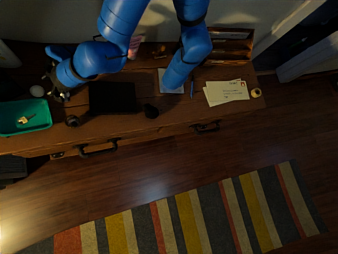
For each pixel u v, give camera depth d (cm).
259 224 181.2
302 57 202.5
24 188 136.7
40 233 134.1
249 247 173.5
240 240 172.5
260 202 186.7
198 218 166.0
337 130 237.2
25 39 79.0
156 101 89.9
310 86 242.8
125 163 158.9
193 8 46.1
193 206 167.0
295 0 96.0
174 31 93.1
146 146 167.0
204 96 98.2
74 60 47.0
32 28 74.6
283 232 186.4
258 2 88.7
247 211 180.7
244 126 201.6
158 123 87.8
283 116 220.0
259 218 182.6
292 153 211.7
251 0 86.3
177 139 176.8
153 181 162.2
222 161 185.1
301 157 213.9
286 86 231.8
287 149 211.0
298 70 208.6
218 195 175.9
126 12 35.8
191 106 94.8
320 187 211.2
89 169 150.3
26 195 136.2
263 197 188.9
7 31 75.2
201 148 181.8
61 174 144.2
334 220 205.4
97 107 77.9
